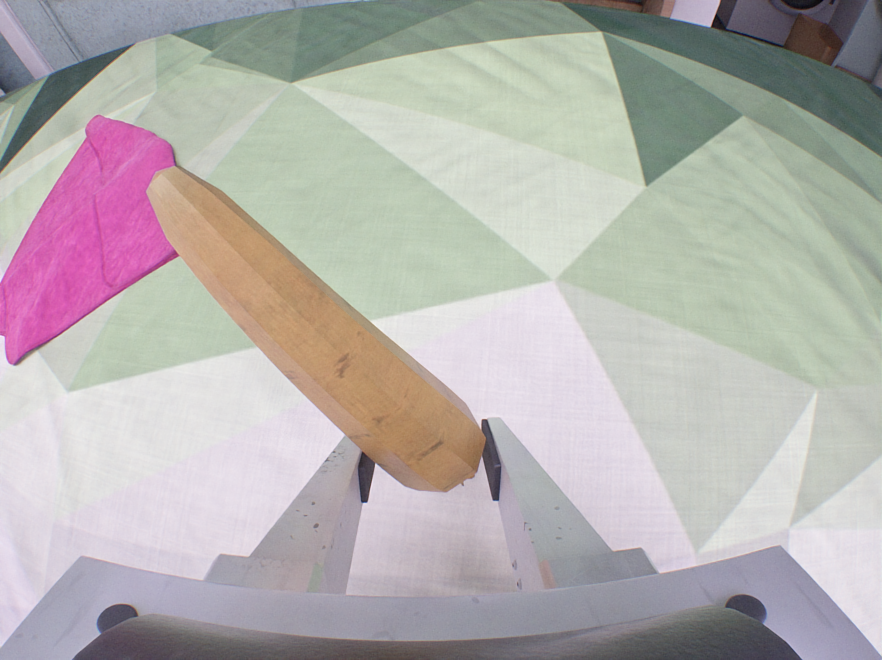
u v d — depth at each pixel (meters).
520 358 0.223
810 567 0.160
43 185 0.333
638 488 0.191
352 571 0.187
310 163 0.293
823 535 0.166
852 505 0.169
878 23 0.801
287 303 0.091
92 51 0.762
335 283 0.250
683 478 0.190
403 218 0.265
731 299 0.226
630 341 0.222
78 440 0.222
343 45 0.358
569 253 0.246
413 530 0.193
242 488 0.206
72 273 0.268
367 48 0.351
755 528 0.175
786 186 0.258
